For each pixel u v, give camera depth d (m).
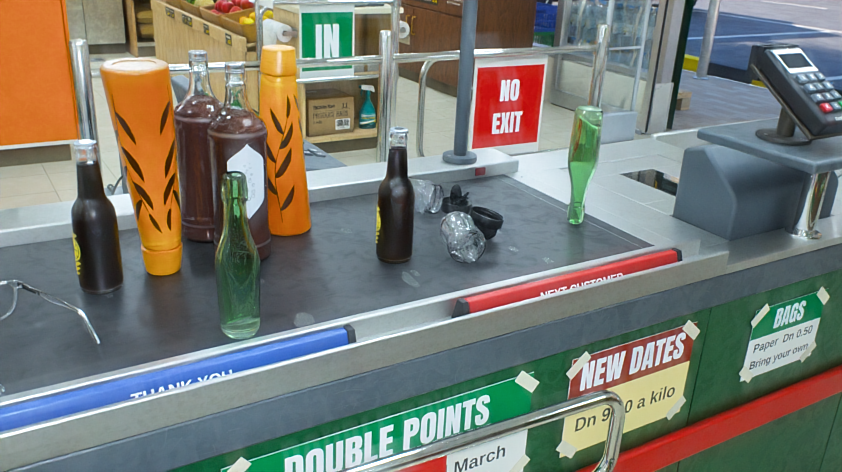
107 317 0.973
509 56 2.830
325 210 1.358
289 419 0.877
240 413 0.840
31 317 0.964
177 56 5.877
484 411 1.058
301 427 0.890
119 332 0.940
